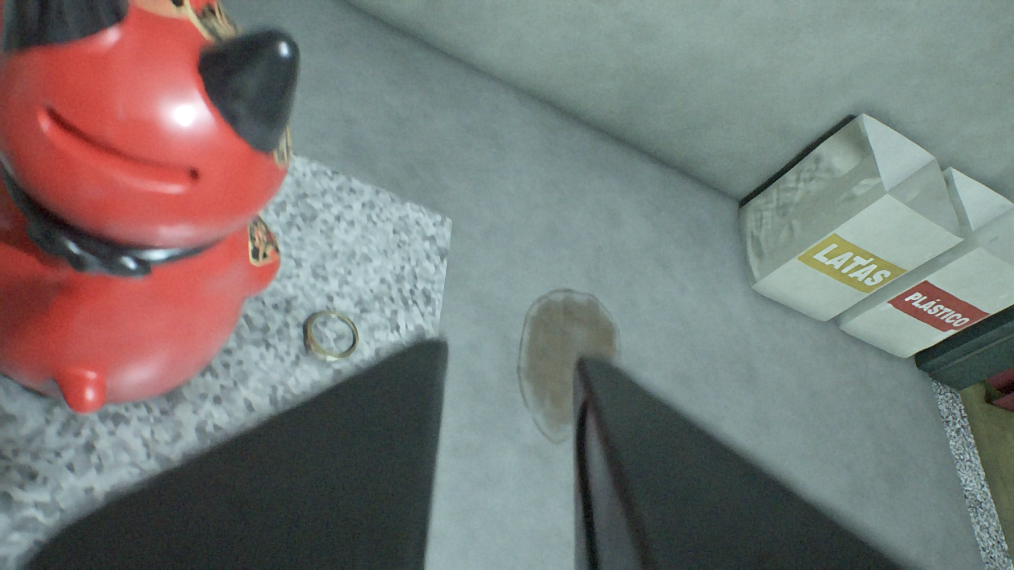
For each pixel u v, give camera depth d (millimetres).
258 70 167
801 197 1955
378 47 1751
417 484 68
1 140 172
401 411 81
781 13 1724
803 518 71
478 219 1640
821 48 1787
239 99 170
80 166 168
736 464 80
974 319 2044
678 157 2074
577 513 91
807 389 1914
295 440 72
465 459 1340
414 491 67
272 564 55
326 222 340
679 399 1674
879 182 1746
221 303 238
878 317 2060
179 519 58
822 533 69
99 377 232
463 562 1245
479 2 1751
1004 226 2090
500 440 1395
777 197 2031
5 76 169
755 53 1809
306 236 331
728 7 1721
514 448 1401
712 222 2066
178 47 170
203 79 169
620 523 70
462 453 1343
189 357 245
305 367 301
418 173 1620
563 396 1516
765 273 1972
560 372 1543
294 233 329
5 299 214
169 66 167
